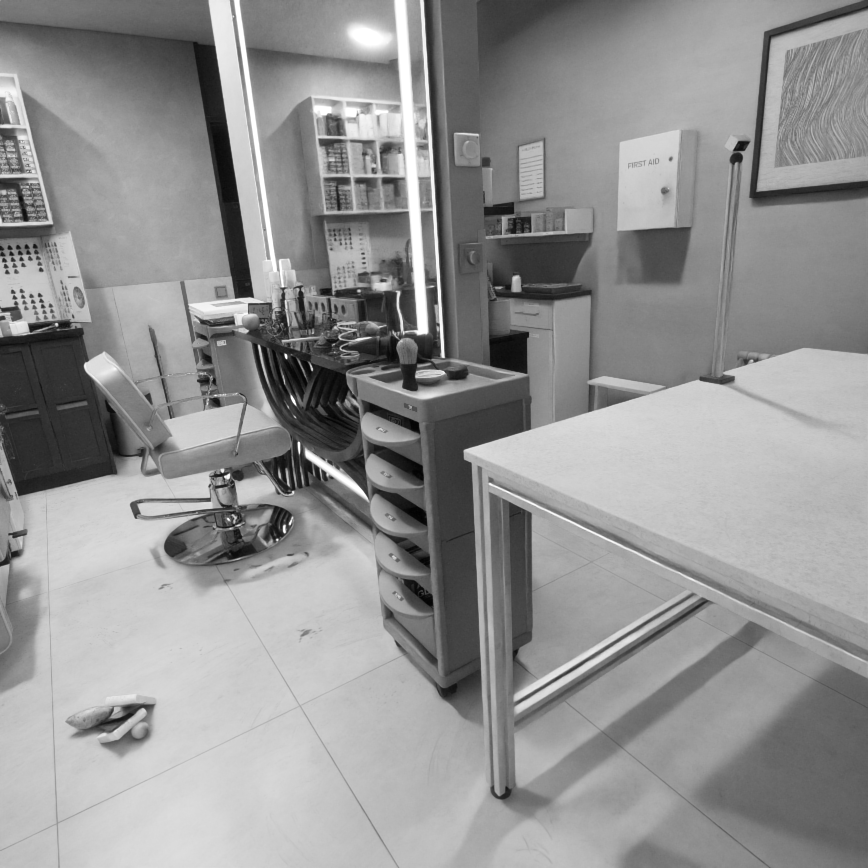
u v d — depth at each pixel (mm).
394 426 1434
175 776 1420
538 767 1383
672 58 2508
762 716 1481
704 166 2503
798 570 637
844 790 1270
